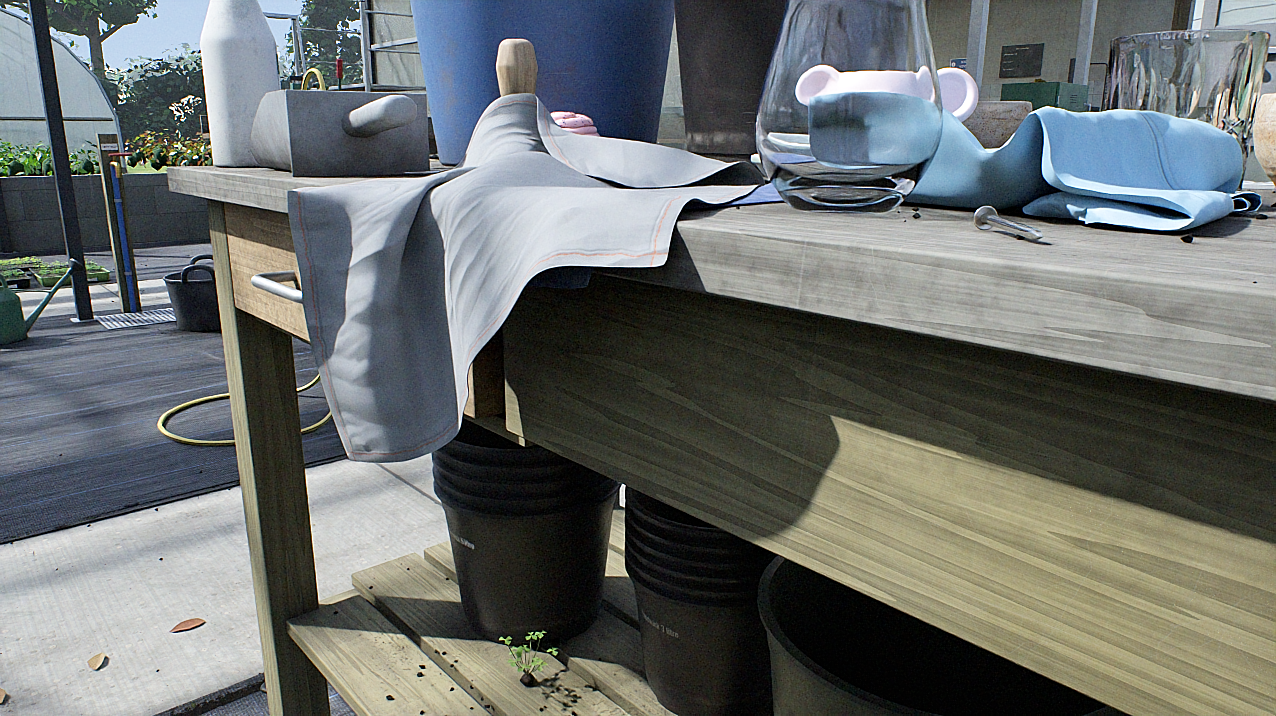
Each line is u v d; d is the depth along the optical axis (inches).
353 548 70.77
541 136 23.45
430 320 20.29
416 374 20.31
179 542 71.50
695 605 31.14
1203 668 10.07
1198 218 12.04
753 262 12.58
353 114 27.22
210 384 116.72
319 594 63.62
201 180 32.94
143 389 114.19
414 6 35.86
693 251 13.48
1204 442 9.68
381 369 19.73
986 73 400.80
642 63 35.66
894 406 12.72
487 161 22.12
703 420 15.88
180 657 55.72
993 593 11.99
